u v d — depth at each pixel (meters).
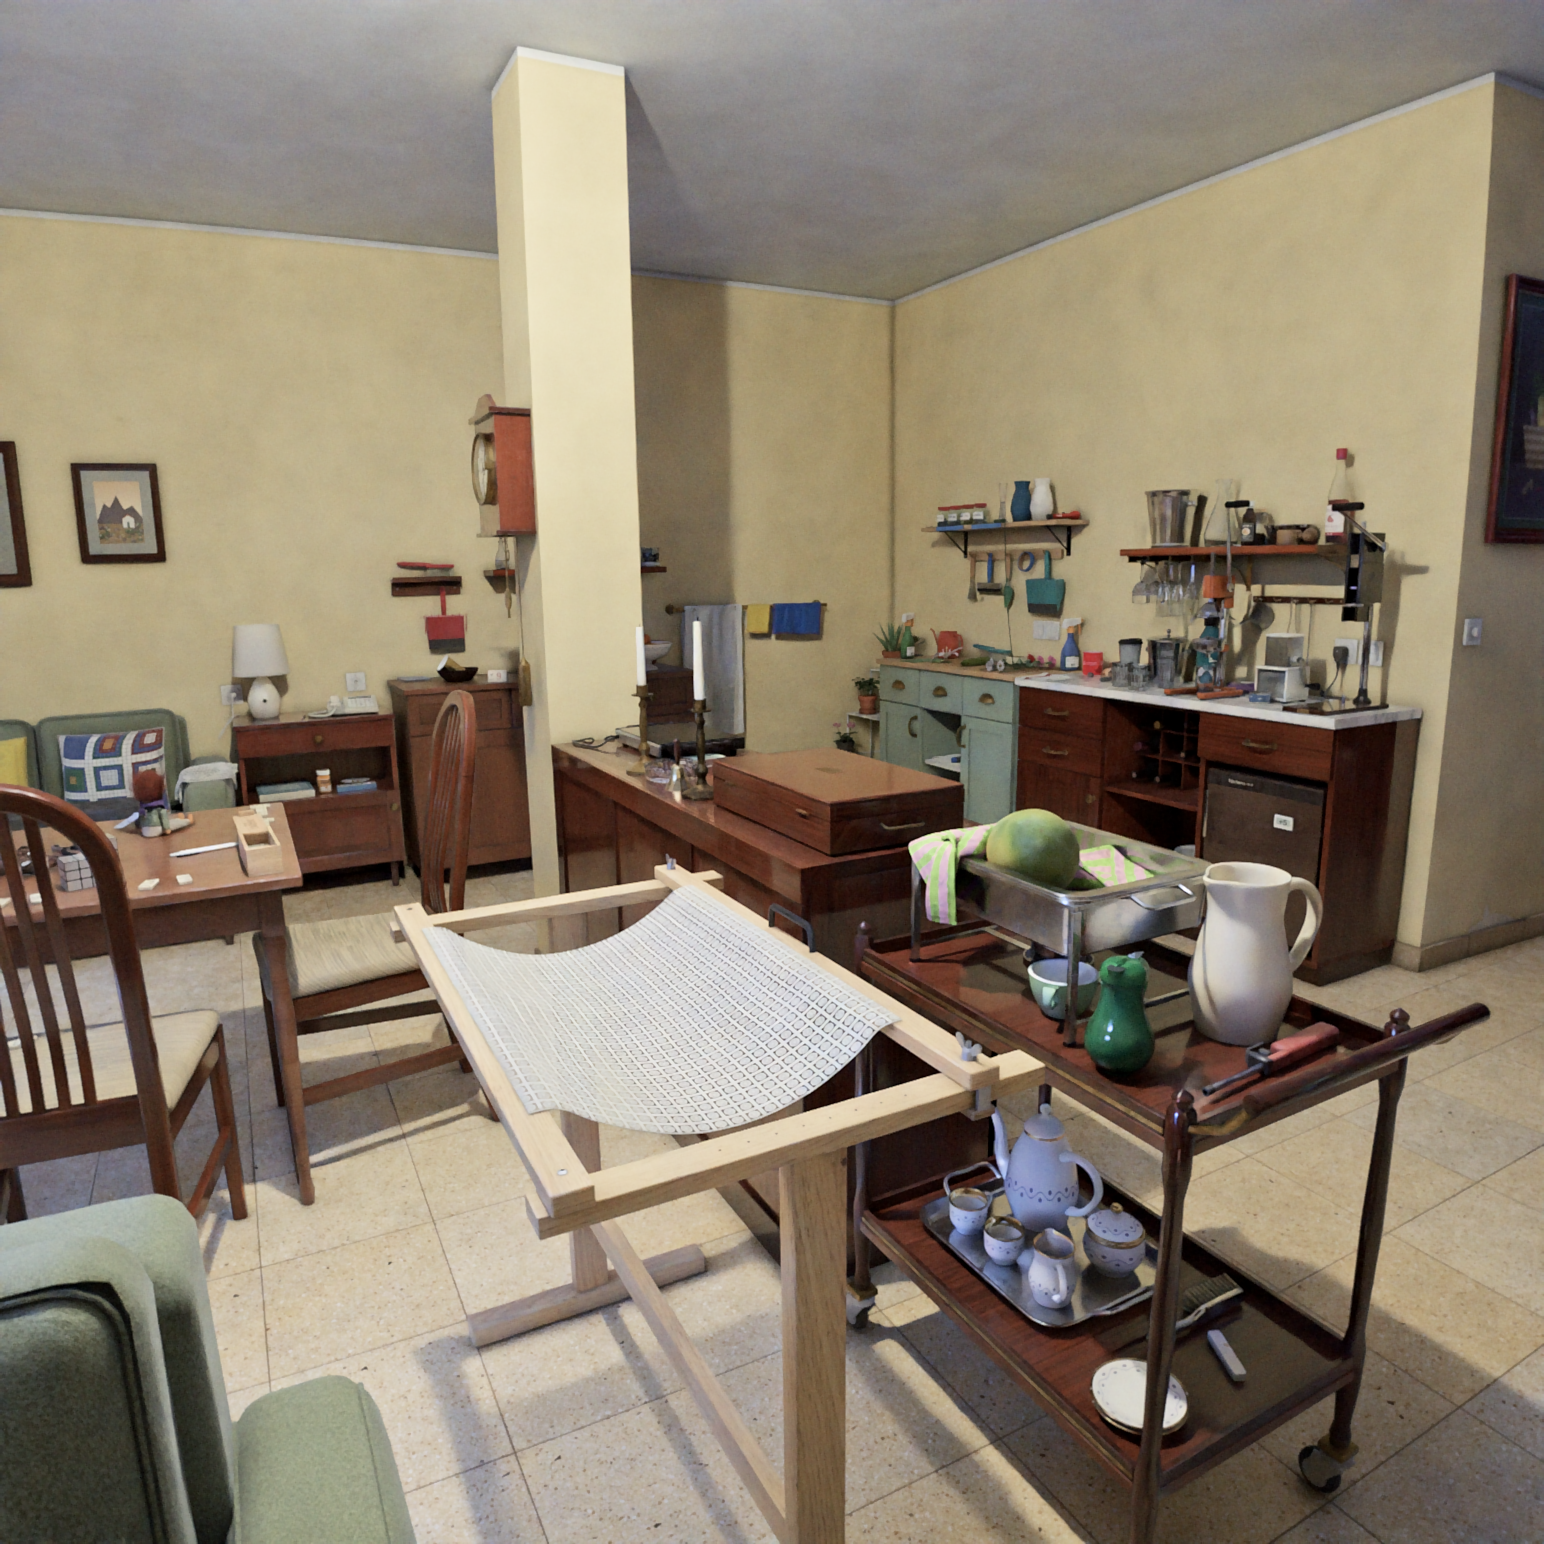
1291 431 3.507
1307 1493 1.426
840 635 5.630
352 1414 0.876
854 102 3.065
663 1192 0.915
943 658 5.135
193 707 4.228
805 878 1.733
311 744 4.142
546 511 2.924
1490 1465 1.450
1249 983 1.288
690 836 2.135
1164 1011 1.425
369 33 2.577
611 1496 1.458
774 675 5.481
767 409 5.213
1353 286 3.247
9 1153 1.570
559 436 2.906
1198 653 3.743
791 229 4.253
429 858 2.530
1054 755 4.084
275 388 4.175
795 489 5.360
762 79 2.907
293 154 3.324
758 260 4.684
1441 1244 1.958
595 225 2.853
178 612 4.146
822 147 3.404
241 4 2.404
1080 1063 1.281
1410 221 3.059
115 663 4.069
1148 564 4.132
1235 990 1.293
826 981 1.296
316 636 4.408
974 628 5.145
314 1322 1.813
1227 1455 1.241
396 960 2.304
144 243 3.873
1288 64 2.794
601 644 3.065
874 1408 1.614
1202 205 3.709
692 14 2.542
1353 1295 1.350
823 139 3.338
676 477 5.048
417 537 4.535
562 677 3.026
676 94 2.992
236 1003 3.214
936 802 1.874
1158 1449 1.169
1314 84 2.912
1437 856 3.250
